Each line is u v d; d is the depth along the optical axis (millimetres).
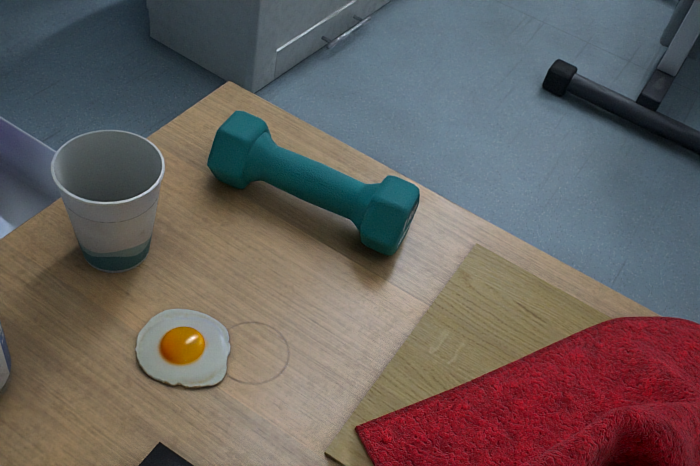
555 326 580
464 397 518
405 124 1934
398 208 567
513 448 497
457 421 504
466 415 509
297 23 1925
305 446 483
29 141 1149
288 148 673
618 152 2005
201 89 1893
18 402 471
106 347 507
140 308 533
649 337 582
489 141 1944
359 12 2186
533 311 587
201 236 587
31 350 496
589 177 1912
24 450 451
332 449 480
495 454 492
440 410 508
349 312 561
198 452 468
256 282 565
